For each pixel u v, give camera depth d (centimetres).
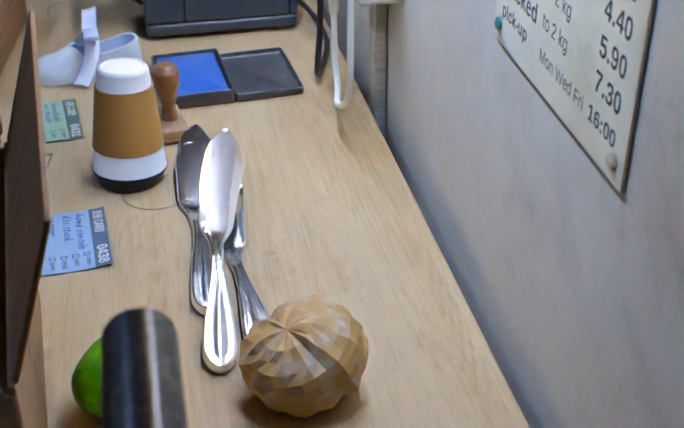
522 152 70.5
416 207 91.5
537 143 67.5
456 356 74.6
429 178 95.5
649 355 54.8
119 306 80.0
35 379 64.7
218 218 86.0
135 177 92.9
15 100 70.7
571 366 66.0
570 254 64.1
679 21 48.0
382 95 108.8
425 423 69.0
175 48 121.3
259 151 100.3
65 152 100.6
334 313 68.4
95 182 95.8
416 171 100.0
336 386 67.6
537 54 65.0
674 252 50.9
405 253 85.6
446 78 86.4
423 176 97.6
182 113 107.3
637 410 57.0
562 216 64.7
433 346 75.6
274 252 85.9
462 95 82.5
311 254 85.6
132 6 132.6
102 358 34.9
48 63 112.8
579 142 60.8
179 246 86.8
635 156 53.9
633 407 57.5
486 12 74.6
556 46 61.9
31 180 54.8
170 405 32.2
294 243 87.0
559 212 65.1
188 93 108.0
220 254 82.3
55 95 111.2
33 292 49.4
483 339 76.2
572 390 66.2
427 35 90.8
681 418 52.1
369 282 82.3
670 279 51.6
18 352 50.9
